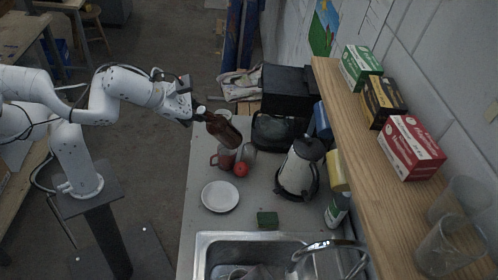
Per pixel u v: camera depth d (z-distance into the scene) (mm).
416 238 568
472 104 635
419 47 814
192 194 1192
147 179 2298
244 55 2788
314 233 1134
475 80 631
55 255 1849
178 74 3225
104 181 1242
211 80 3220
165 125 2700
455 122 681
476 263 547
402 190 643
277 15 2866
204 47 3645
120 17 3611
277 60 2762
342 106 814
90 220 1303
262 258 1177
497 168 572
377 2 1036
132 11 4050
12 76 729
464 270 535
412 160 625
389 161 696
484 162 602
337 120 772
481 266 544
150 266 1859
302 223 1162
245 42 2696
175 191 2257
